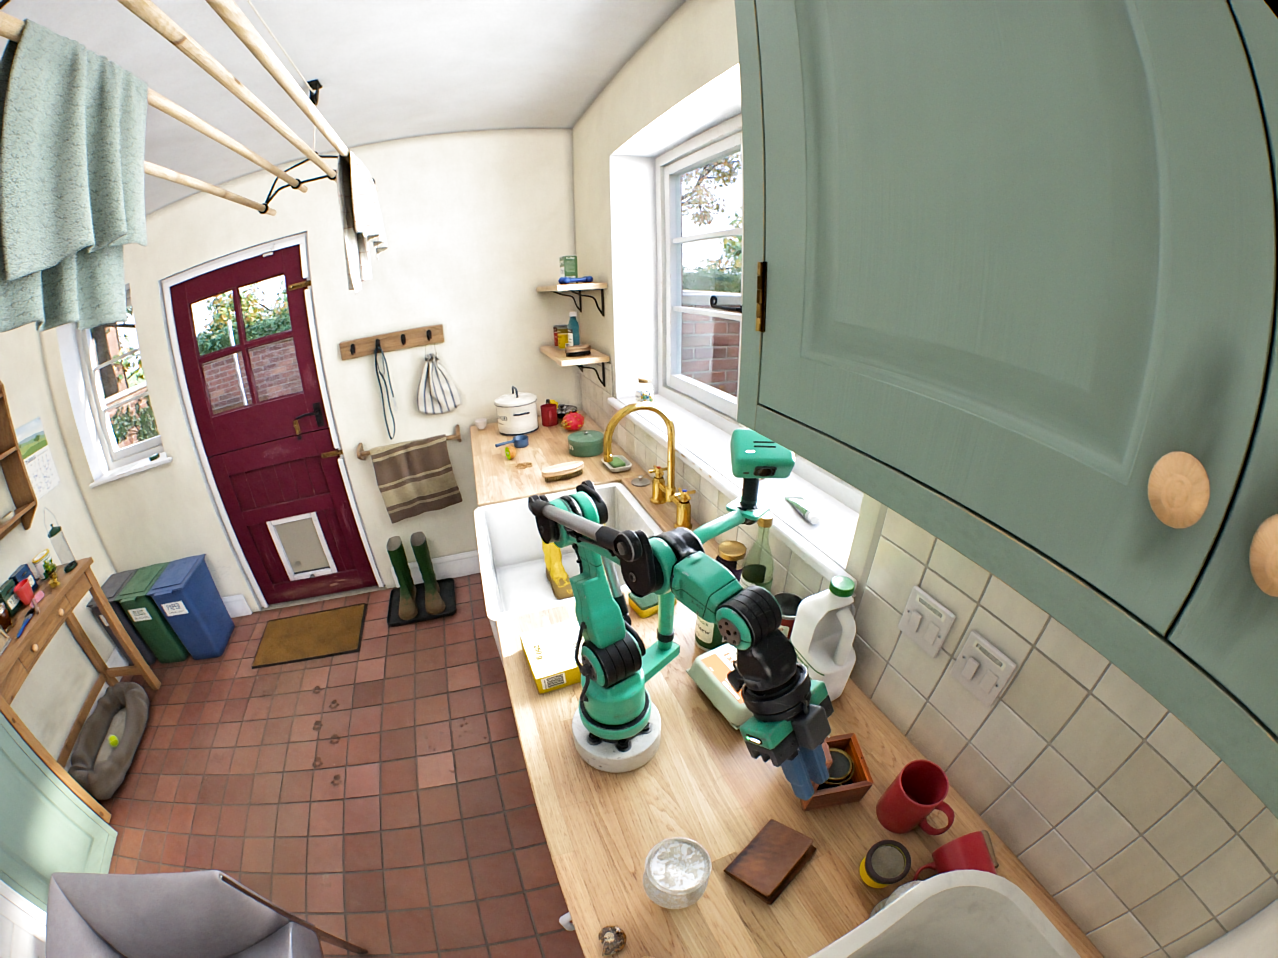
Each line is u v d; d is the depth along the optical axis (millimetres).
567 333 2026
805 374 373
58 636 1007
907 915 245
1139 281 108
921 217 221
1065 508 175
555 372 2303
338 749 1465
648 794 599
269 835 1038
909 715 627
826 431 363
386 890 984
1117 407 140
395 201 1635
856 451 336
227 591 2053
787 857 467
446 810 1302
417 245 1773
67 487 1247
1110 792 264
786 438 419
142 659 1414
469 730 1637
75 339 1153
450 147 1603
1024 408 197
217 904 403
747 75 308
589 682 588
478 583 2539
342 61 722
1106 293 126
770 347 411
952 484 252
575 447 1803
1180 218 69
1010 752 429
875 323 288
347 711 1650
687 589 371
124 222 248
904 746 621
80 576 1047
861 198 261
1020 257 168
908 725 629
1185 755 177
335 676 1824
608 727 607
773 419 432
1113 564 147
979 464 229
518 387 2268
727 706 686
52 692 845
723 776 621
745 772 624
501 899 1026
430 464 2171
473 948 861
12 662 497
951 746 536
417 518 2364
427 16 637
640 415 1632
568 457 1817
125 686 1282
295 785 1266
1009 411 207
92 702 1110
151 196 921
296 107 882
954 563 530
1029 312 174
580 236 1925
